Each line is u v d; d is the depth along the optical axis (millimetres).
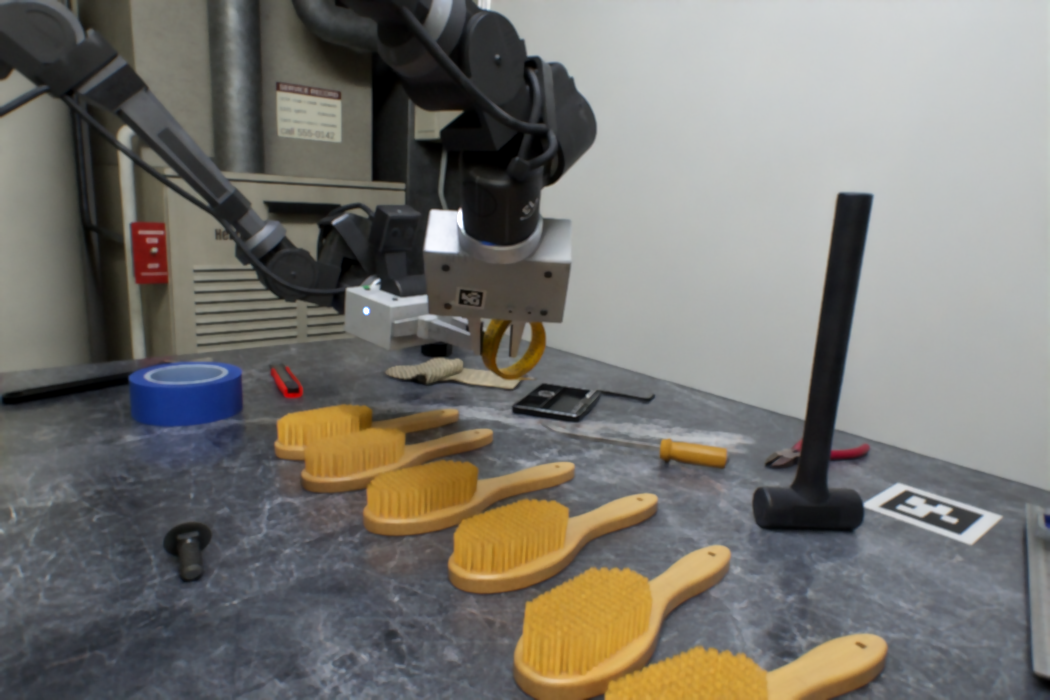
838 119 856
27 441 713
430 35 374
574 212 1206
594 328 1198
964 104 757
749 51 934
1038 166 714
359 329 688
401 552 535
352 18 1530
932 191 787
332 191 1567
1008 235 739
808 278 904
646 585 446
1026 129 719
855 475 747
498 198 449
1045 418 731
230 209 670
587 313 1206
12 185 1366
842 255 559
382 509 564
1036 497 718
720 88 972
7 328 1393
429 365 1030
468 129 427
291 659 410
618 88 1106
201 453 705
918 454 824
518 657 402
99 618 439
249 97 1464
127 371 979
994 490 729
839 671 408
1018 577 555
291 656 413
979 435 777
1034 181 718
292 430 698
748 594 506
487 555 485
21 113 1367
